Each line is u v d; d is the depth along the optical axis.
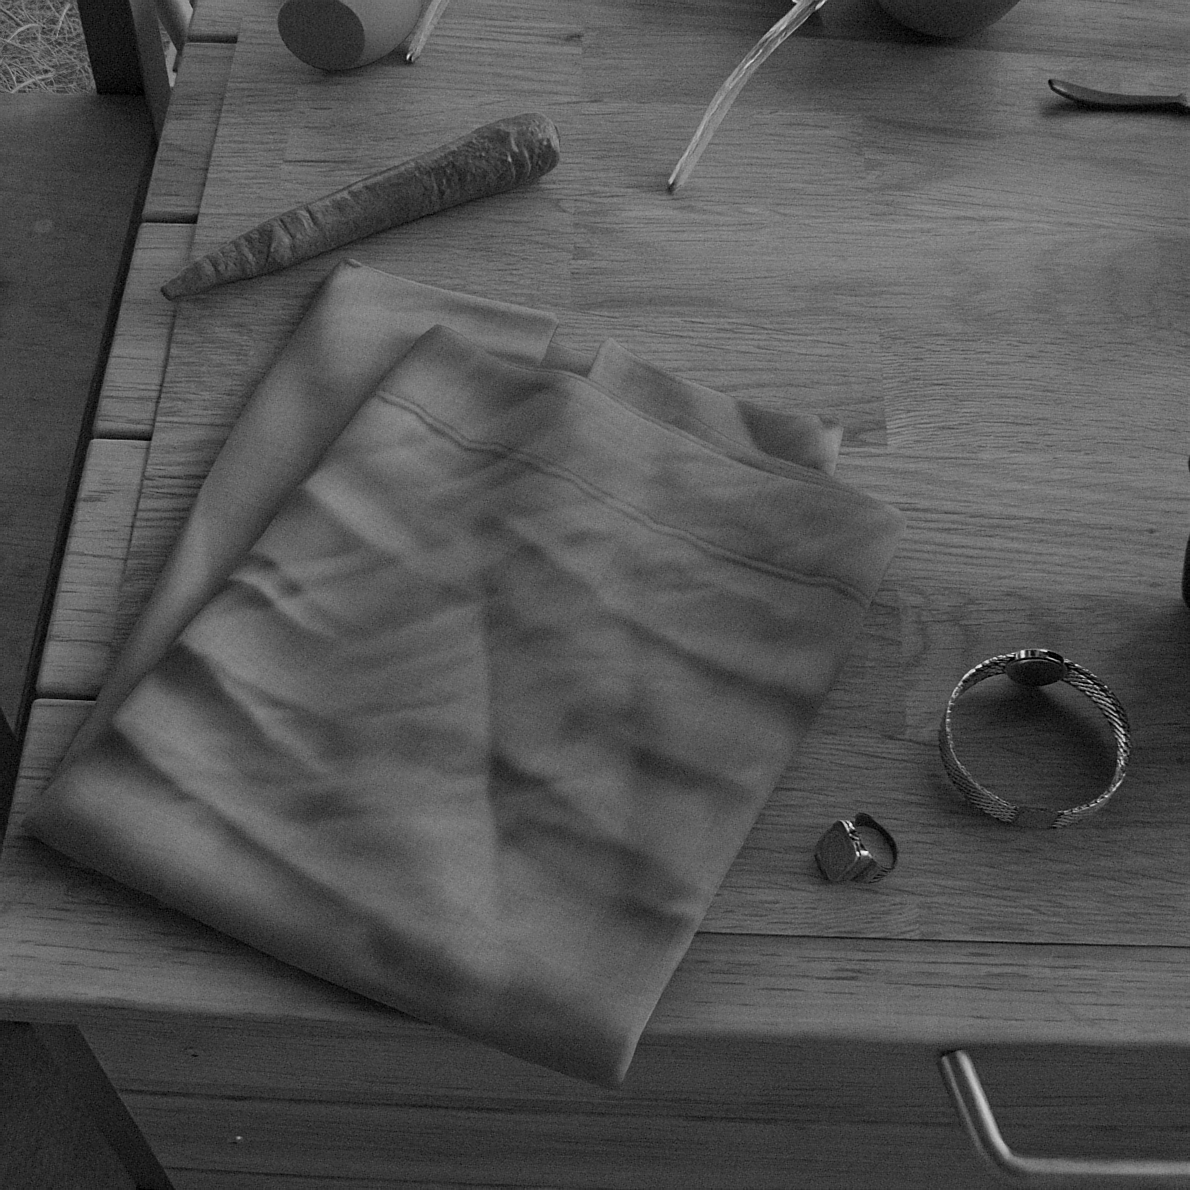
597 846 0.573
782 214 0.732
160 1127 0.726
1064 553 0.650
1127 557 0.651
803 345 0.696
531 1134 0.715
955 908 0.577
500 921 0.556
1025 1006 0.562
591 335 0.694
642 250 0.718
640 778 0.586
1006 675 0.616
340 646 0.608
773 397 0.682
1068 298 0.715
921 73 0.781
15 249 0.843
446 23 0.785
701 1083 0.657
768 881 0.580
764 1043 0.559
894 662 0.624
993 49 0.793
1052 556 0.649
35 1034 1.161
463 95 0.761
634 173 0.740
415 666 0.605
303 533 0.621
